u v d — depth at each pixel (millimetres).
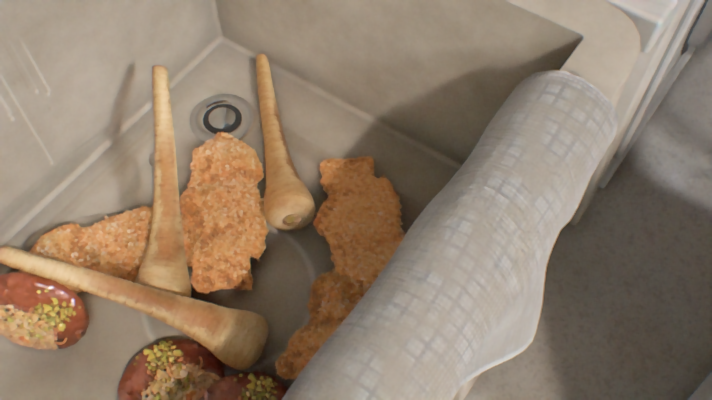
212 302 803
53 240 814
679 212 1558
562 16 657
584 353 1407
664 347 1413
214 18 964
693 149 1636
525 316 609
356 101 918
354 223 799
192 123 921
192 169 889
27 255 709
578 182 573
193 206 825
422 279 509
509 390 1373
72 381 761
